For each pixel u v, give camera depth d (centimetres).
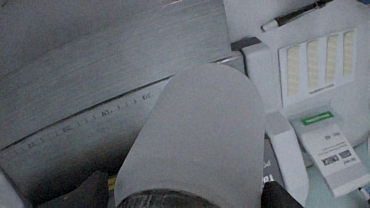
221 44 35.5
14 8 27.3
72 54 30.2
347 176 48.8
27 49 31.8
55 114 34.2
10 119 32.1
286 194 10.3
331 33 44.7
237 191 9.8
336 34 44.6
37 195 41.3
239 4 37.4
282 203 9.9
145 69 34.6
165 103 12.3
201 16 32.3
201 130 10.4
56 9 30.1
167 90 13.5
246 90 13.5
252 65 38.1
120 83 34.7
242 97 12.9
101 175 10.2
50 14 30.2
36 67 29.5
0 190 37.0
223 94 12.3
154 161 9.6
